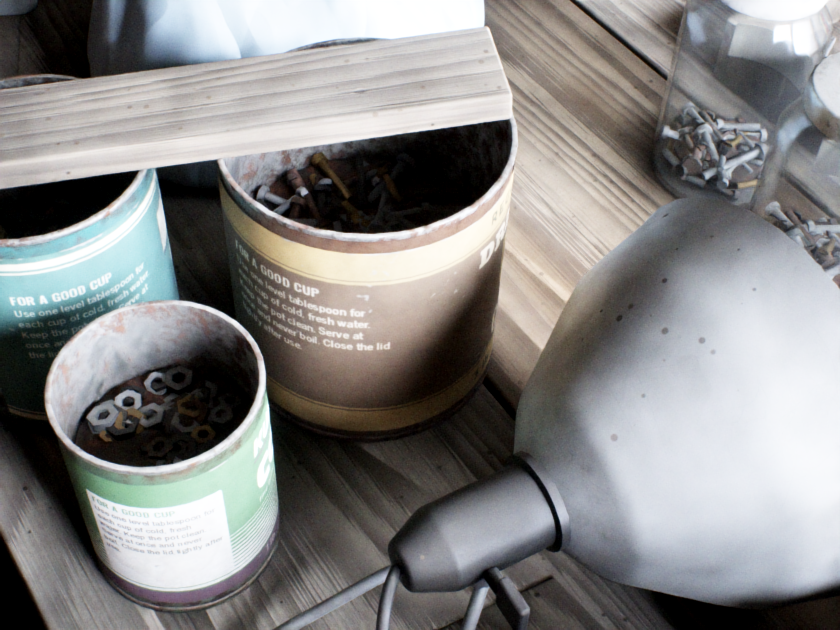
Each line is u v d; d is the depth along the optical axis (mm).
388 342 656
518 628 541
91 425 620
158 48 762
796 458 519
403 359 671
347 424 713
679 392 532
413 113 623
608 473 541
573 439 552
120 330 617
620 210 860
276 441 725
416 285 627
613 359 552
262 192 725
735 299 536
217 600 652
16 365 673
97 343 612
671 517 537
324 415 711
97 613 650
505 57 968
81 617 649
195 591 636
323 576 668
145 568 617
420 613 656
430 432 732
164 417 623
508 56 969
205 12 744
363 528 689
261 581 665
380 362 669
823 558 542
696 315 538
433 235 606
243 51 753
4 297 628
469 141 715
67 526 684
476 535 547
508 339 781
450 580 547
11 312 637
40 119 624
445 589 553
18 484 700
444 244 614
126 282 656
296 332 661
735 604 584
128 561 617
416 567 544
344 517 693
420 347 668
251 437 578
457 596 663
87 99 633
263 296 657
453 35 658
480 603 597
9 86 680
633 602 664
